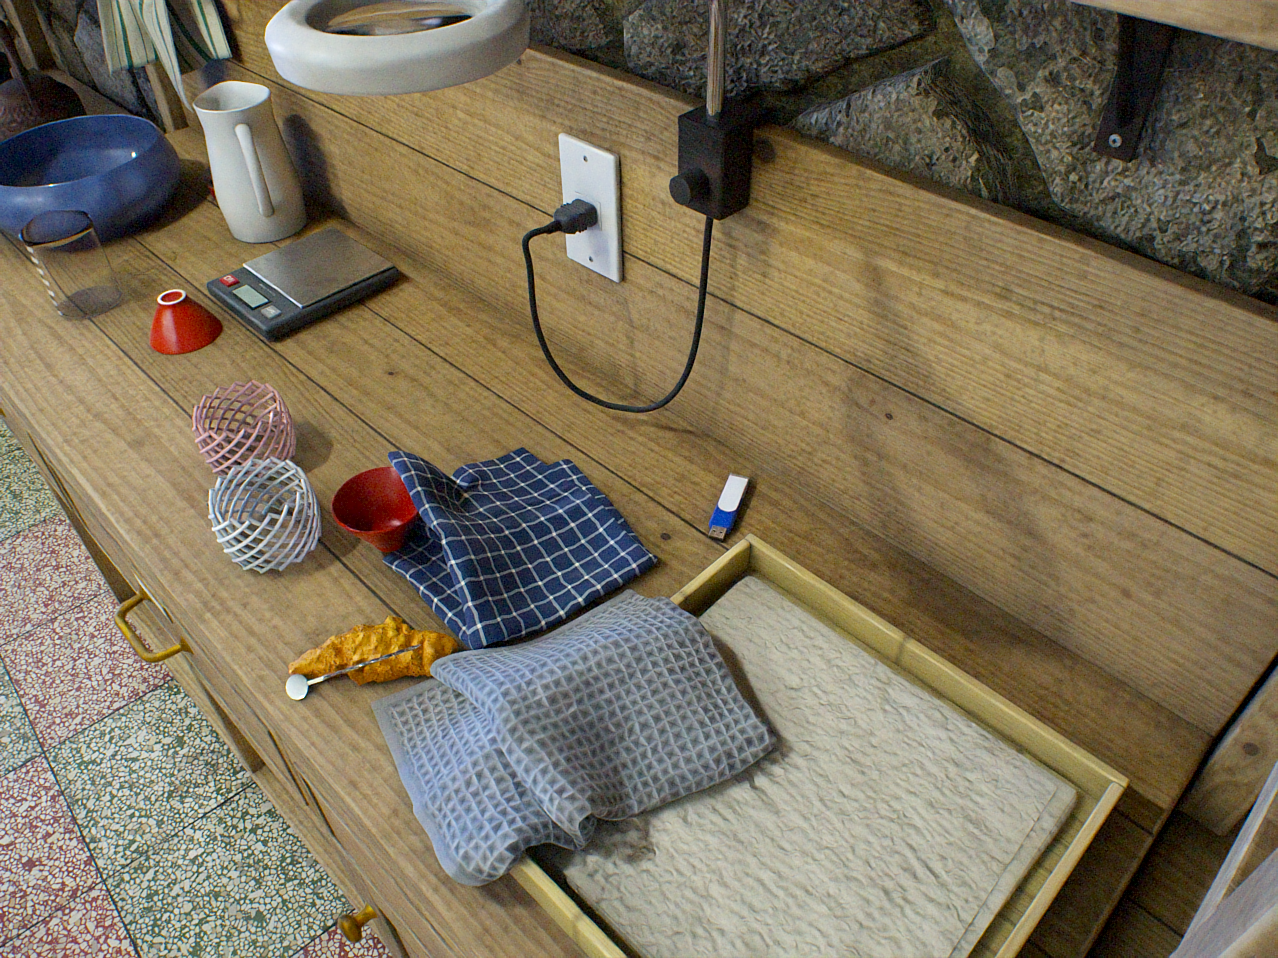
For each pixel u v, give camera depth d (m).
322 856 1.372
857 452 0.750
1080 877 0.569
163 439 0.884
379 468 0.778
